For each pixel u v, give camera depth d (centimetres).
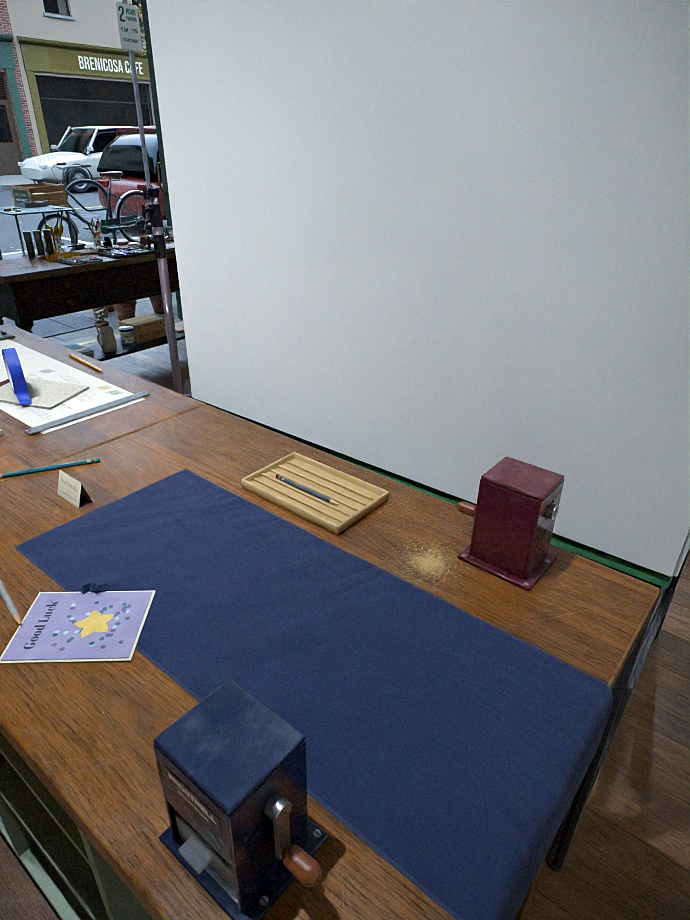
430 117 84.7
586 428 87.8
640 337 78.7
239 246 116.7
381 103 88.3
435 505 95.4
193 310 132.5
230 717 44.8
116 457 107.7
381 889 46.9
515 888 48.2
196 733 43.6
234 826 39.6
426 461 108.4
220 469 104.5
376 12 83.8
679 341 76.1
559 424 90.1
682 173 69.4
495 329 90.7
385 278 99.2
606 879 130.6
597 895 127.8
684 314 74.6
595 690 63.8
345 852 49.2
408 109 86.2
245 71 100.7
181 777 42.0
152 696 62.5
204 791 40.0
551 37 72.2
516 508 75.5
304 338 115.3
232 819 39.1
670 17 64.9
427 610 74.2
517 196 81.5
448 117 83.1
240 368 130.2
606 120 72.0
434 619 72.9
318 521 89.5
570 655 68.3
